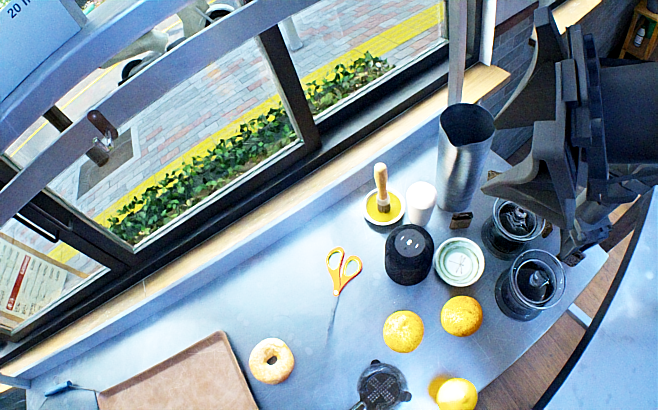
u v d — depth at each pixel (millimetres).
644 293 262
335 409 435
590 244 326
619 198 240
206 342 594
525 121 192
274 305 598
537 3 649
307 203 638
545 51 131
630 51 1053
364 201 626
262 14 331
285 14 340
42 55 177
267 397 491
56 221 579
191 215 788
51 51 178
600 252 352
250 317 602
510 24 667
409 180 631
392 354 452
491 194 203
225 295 656
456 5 409
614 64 102
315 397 461
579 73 93
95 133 346
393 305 501
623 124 86
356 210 646
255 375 505
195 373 567
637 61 85
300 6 339
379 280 539
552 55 130
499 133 1094
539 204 165
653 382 184
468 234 508
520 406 745
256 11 326
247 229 799
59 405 631
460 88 549
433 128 649
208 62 347
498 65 782
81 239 686
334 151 804
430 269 507
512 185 171
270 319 583
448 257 496
